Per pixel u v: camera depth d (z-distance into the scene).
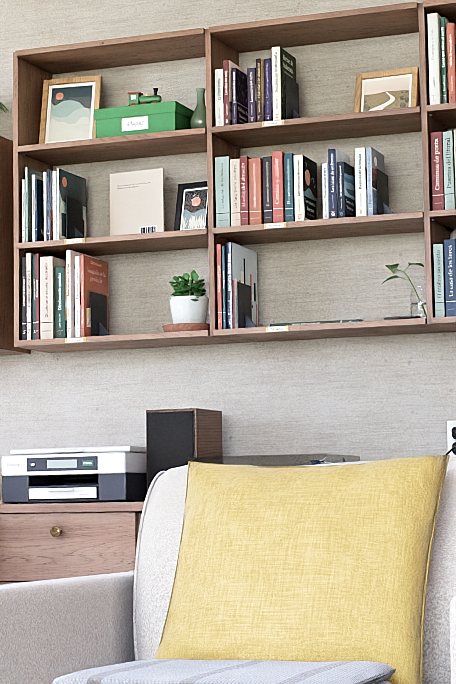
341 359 5.355
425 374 5.255
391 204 5.339
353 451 5.316
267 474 2.701
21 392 5.743
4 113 5.854
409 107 5.068
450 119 5.162
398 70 5.254
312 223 5.146
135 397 5.593
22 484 5.272
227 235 5.301
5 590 2.478
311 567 2.537
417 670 2.466
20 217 5.529
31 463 5.258
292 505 2.613
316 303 5.399
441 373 5.238
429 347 5.258
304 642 2.483
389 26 5.281
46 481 5.377
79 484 5.470
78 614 2.681
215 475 2.728
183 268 5.571
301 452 5.376
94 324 5.462
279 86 5.243
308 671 2.269
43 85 5.667
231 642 2.525
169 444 5.206
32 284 5.496
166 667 2.364
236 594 2.556
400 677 2.438
